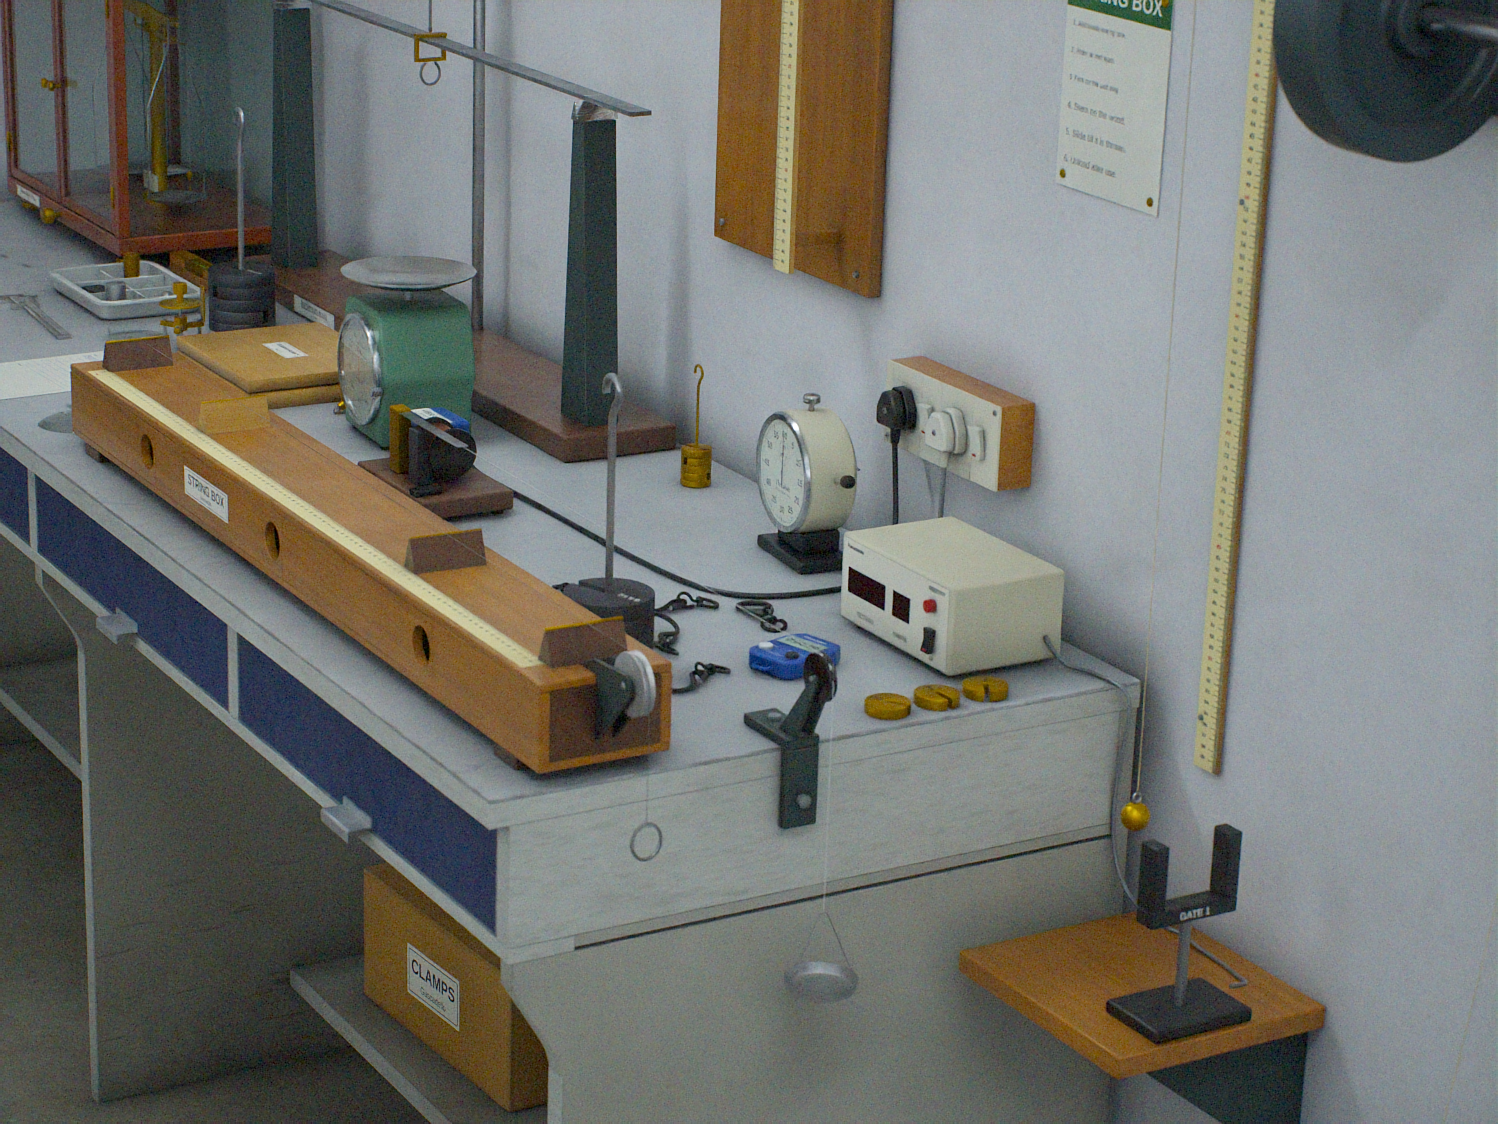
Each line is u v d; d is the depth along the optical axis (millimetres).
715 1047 2775
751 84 3343
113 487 3353
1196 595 2841
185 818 3746
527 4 3783
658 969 2722
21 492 3586
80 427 3468
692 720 2772
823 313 3311
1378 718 2655
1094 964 2823
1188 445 2823
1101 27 2850
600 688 2610
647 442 3529
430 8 3761
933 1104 2918
